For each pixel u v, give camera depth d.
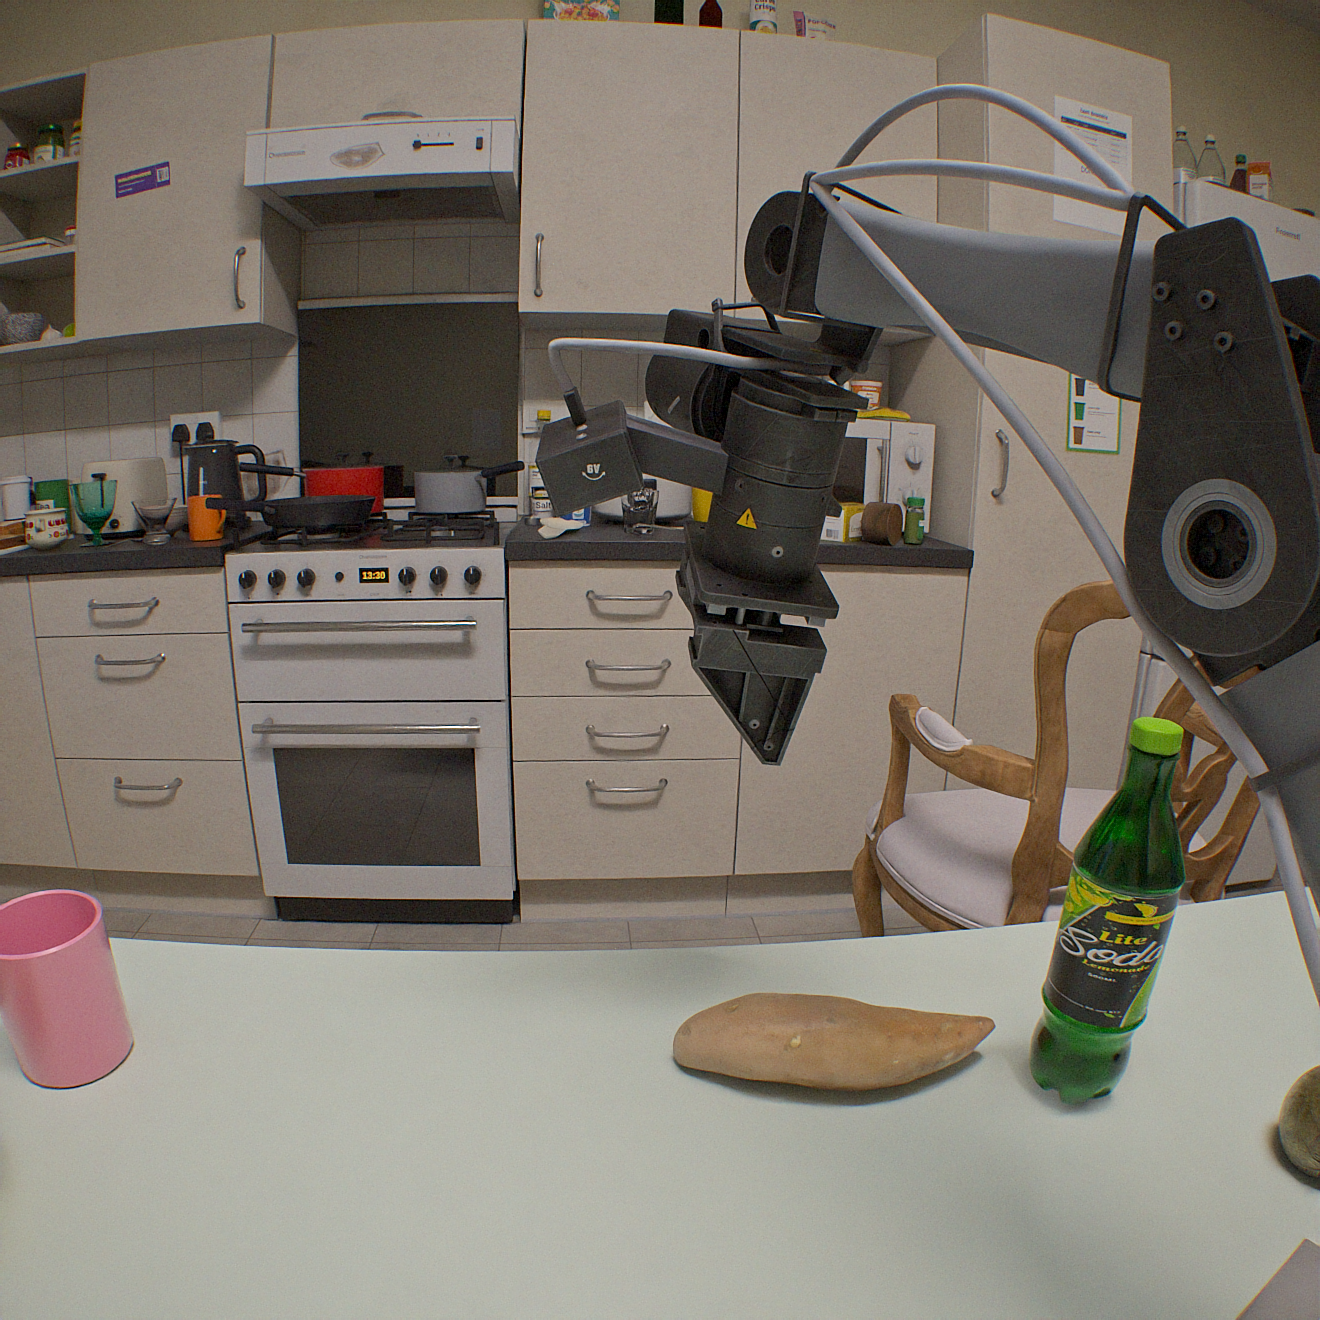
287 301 1.969
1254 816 1.125
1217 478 0.213
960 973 0.589
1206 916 0.647
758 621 0.444
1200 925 0.634
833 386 0.419
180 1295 0.307
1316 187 2.189
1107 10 1.995
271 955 0.584
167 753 1.779
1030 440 0.272
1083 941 0.420
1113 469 1.800
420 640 1.755
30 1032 0.405
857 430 1.900
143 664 1.679
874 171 0.300
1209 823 2.030
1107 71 1.534
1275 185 2.182
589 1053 0.506
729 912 2.089
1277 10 1.967
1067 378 1.733
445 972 0.582
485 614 1.754
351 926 1.981
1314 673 0.204
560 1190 0.399
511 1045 0.510
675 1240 0.370
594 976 0.586
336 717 1.783
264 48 1.603
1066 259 0.251
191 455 1.929
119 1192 0.358
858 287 0.336
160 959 0.563
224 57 1.596
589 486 0.413
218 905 1.962
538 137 1.742
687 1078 0.486
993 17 1.488
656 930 2.030
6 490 1.922
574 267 1.837
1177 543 0.228
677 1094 0.473
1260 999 0.529
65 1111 0.404
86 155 1.618
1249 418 0.201
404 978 0.572
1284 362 0.189
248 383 2.114
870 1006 0.478
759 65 1.731
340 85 1.655
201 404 2.114
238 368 2.100
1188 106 2.096
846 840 1.991
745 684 0.468
